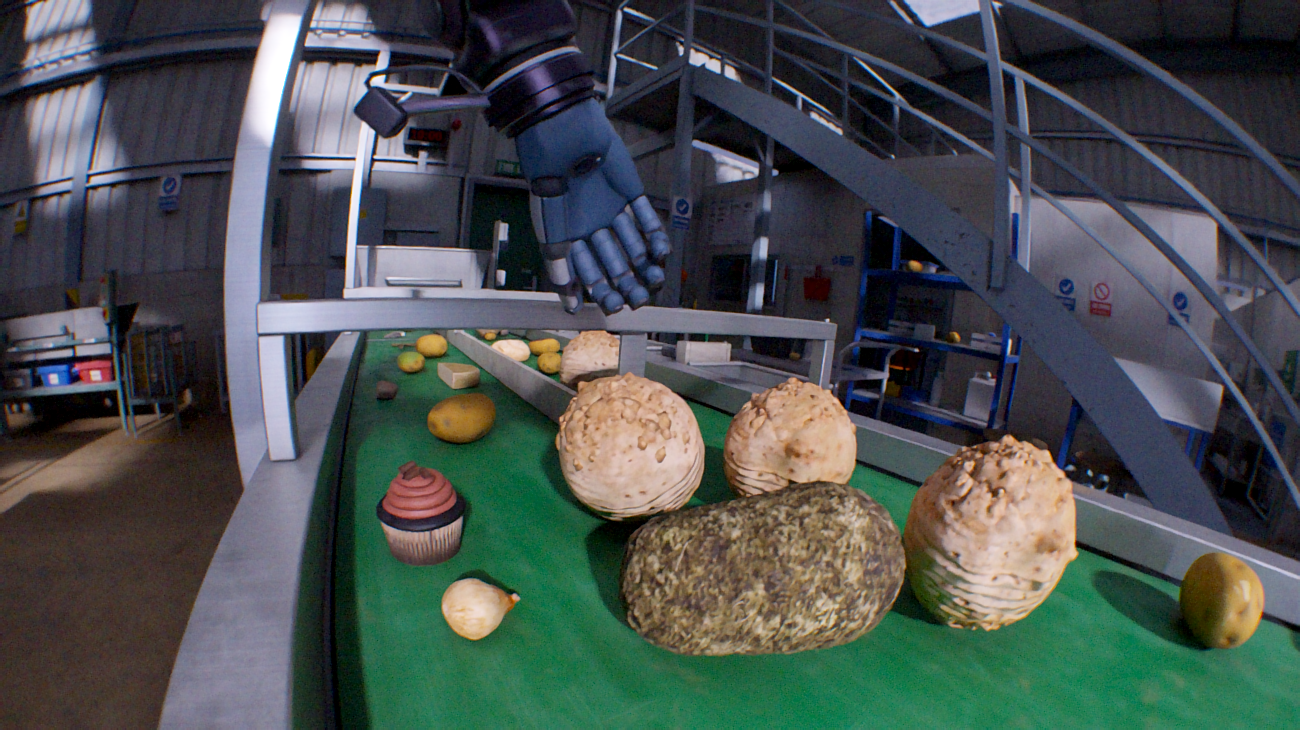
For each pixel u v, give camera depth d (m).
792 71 6.025
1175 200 3.115
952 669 0.198
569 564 0.303
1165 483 0.768
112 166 1.768
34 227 1.254
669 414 0.328
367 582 0.242
